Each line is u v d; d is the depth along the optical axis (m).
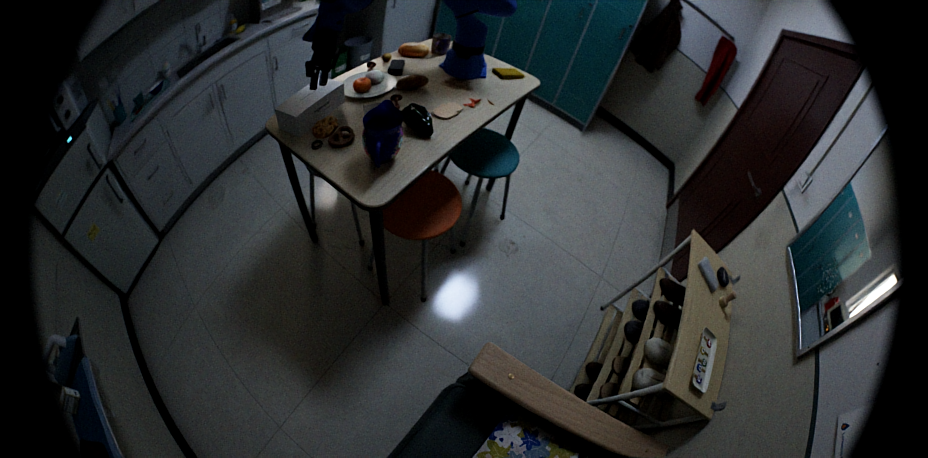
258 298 1.174
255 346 1.059
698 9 1.041
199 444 0.654
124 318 0.673
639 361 0.839
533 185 1.832
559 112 2.283
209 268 1.159
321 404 1.021
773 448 0.181
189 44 0.774
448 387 0.814
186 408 0.729
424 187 1.089
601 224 1.790
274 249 1.314
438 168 1.711
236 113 1.274
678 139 2.123
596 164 2.096
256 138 1.618
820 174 0.301
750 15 0.644
